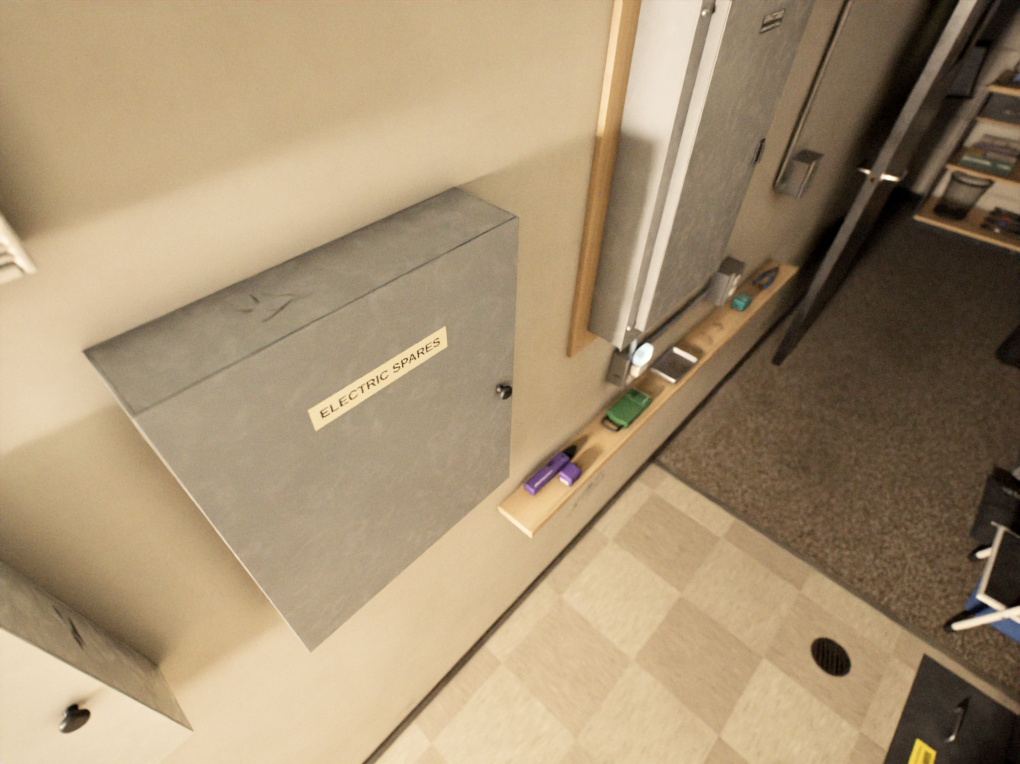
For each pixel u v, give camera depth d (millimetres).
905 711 1644
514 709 1640
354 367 501
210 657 734
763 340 2825
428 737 1588
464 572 1301
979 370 2718
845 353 2804
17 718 423
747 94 804
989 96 3165
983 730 1610
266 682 878
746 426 2446
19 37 307
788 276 1893
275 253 495
